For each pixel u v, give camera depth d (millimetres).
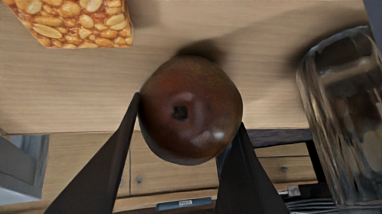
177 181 1383
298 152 1679
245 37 156
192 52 163
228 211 156
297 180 1596
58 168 1257
